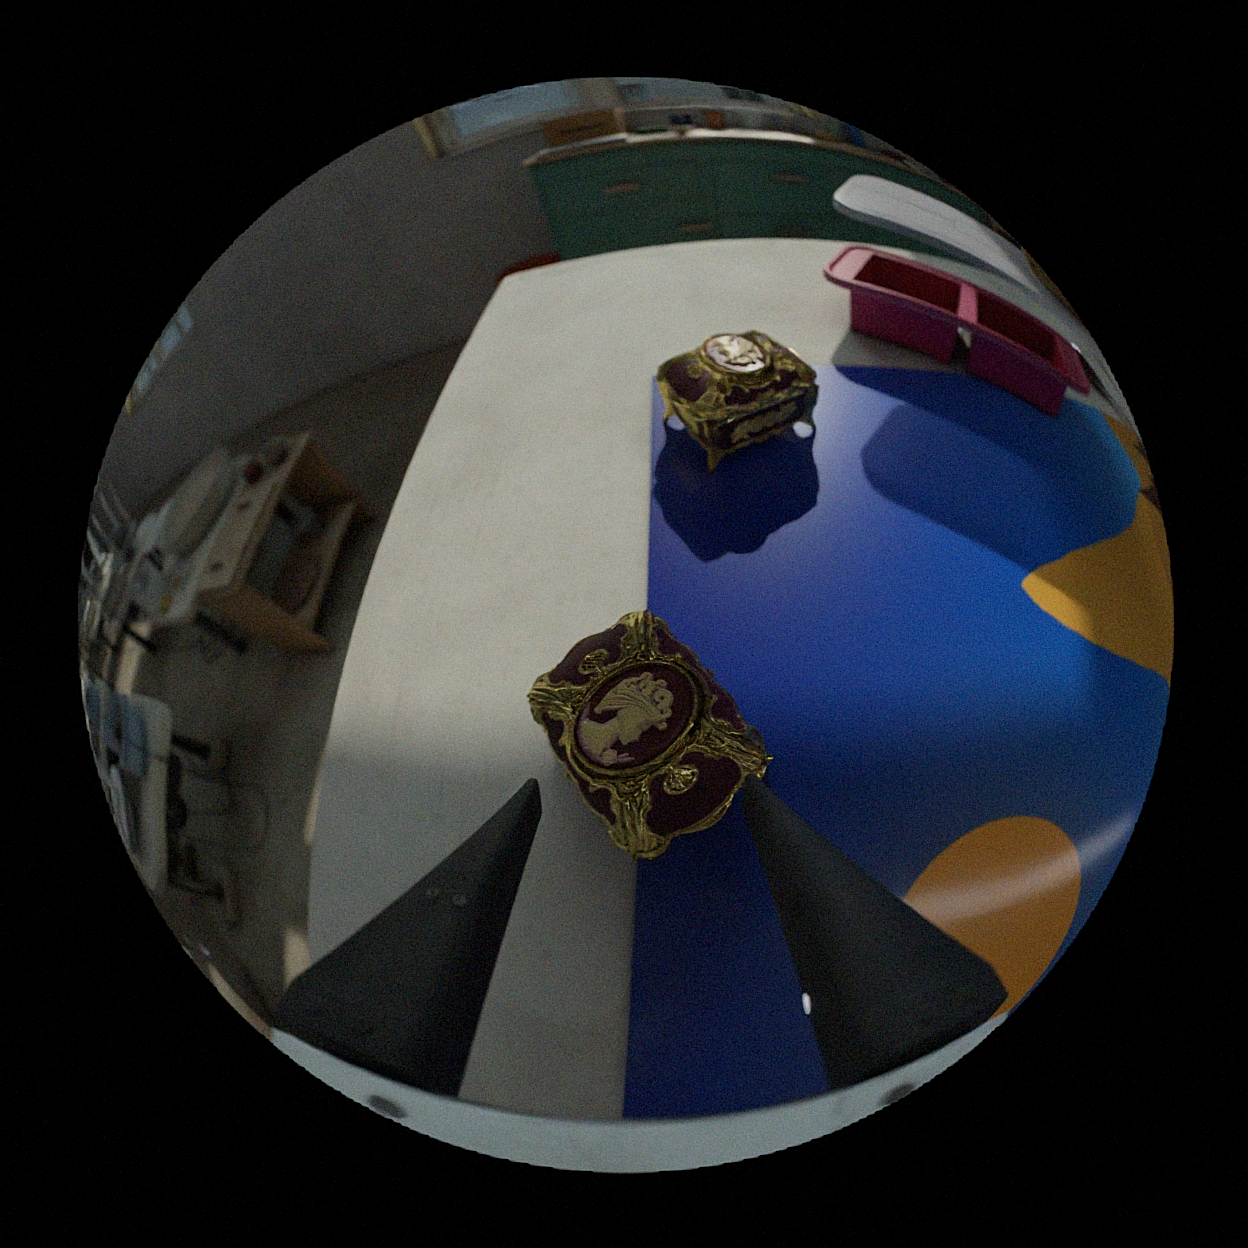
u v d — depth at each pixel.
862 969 0.065
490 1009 0.204
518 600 0.317
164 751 0.901
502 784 0.264
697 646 0.274
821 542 0.287
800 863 0.103
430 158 1.125
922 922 0.073
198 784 1.280
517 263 1.669
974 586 0.251
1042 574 0.241
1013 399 0.310
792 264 0.469
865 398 0.336
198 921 1.009
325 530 1.447
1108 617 0.213
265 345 1.897
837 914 0.082
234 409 2.280
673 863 0.224
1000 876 0.177
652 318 0.447
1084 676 0.205
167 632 1.752
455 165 1.200
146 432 2.139
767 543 0.294
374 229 1.433
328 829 0.270
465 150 1.120
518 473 0.373
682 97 0.939
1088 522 0.245
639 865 0.227
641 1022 0.188
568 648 0.294
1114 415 0.282
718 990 0.190
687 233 1.214
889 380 0.341
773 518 0.301
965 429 0.304
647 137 0.899
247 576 1.695
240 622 1.220
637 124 1.068
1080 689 0.203
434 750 0.282
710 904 0.211
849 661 0.251
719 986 0.191
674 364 0.302
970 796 0.202
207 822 1.198
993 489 0.276
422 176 1.218
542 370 0.438
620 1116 0.160
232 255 1.139
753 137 0.807
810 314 0.408
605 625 0.296
